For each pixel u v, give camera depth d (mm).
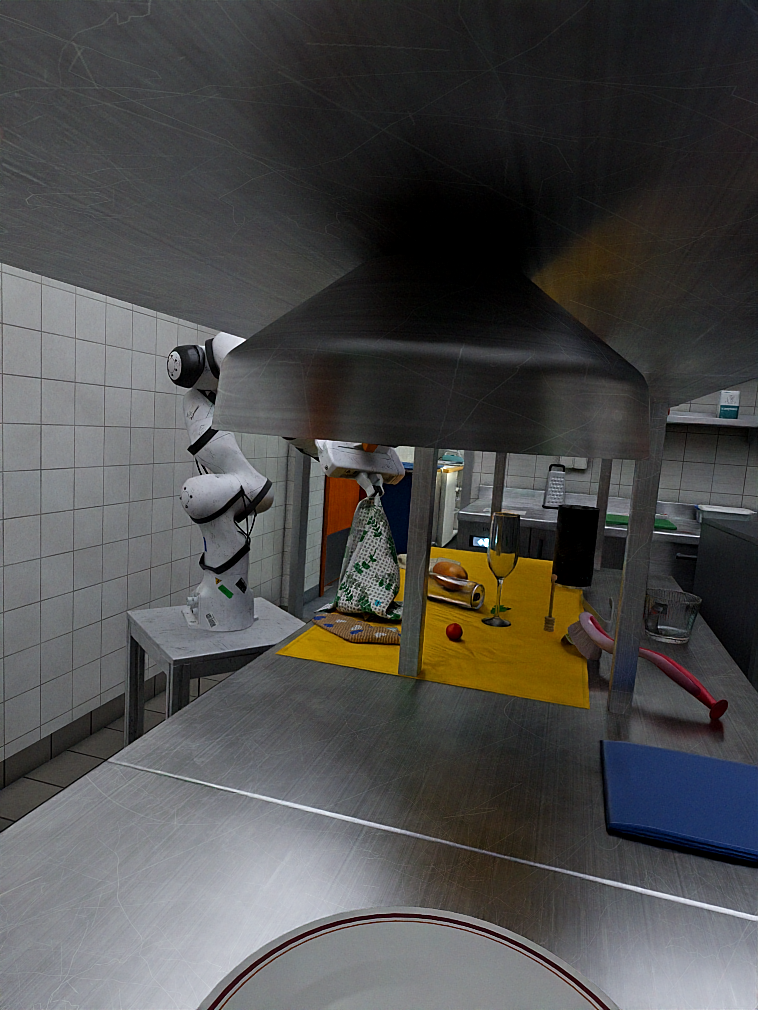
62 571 2281
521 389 165
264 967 406
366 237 191
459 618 1277
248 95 112
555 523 2905
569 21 87
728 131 113
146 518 2709
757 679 1949
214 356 1529
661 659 954
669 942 479
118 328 2431
